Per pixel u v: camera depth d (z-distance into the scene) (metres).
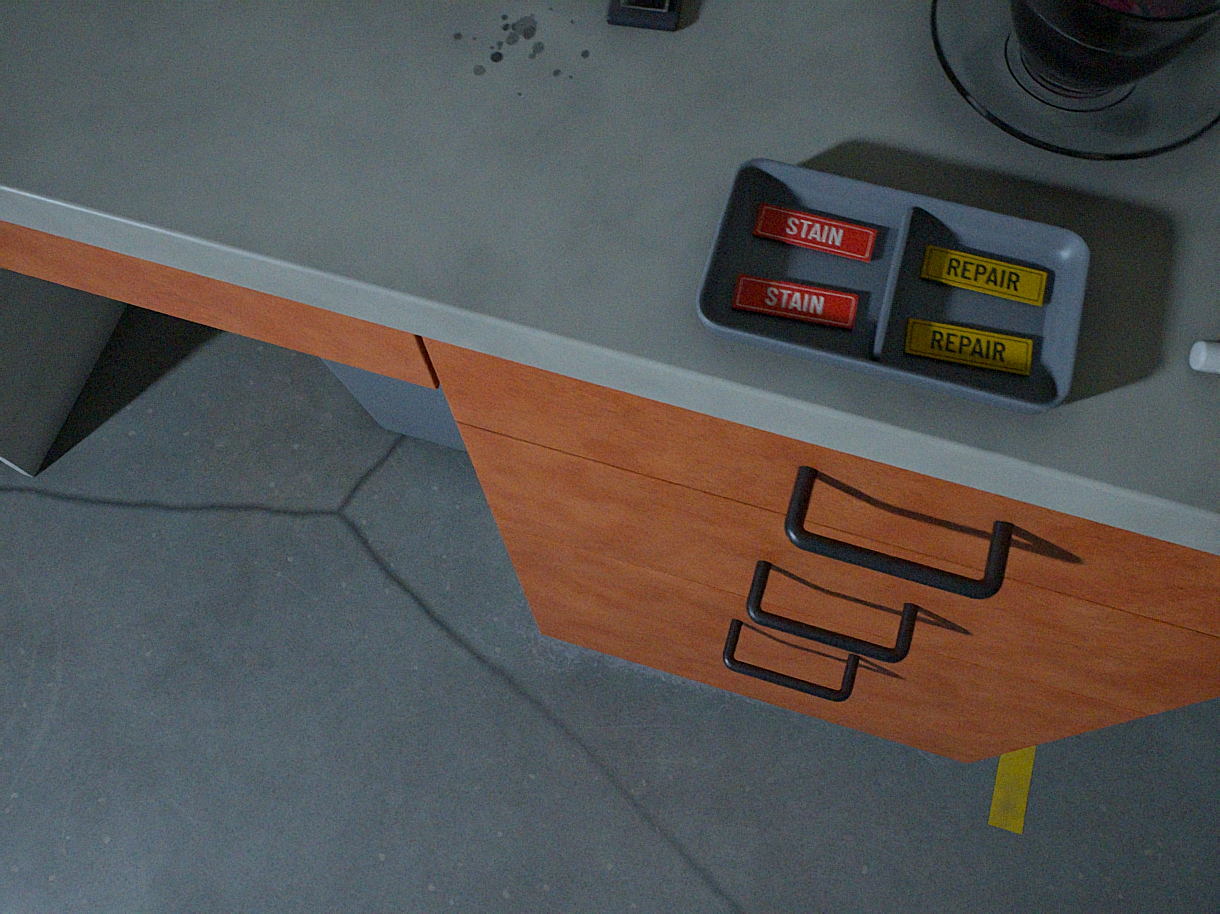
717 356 0.414
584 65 0.466
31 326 1.275
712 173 0.445
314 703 1.256
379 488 1.353
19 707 1.256
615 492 0.637
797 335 0.414
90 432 1.382
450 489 1.352
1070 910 1.173
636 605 0.908
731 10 0.476
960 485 0.478
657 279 0.427
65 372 1.361
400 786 1.222
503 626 1.289
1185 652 0.596
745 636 0.892
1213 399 0.407
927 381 0.393
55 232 0.471
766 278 0.423
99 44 0.471
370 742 1.240
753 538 0.639
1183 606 0.532
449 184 0.443
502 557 1.320
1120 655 0.636
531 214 0.438
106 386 1.406
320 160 0.448
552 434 0.576
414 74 0.464
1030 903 1.175
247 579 1.311
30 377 1.299
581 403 0.523
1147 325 0.419
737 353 0.415
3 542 1.329
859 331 0.415
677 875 1.187
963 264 0.423
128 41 0.471
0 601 1.302
